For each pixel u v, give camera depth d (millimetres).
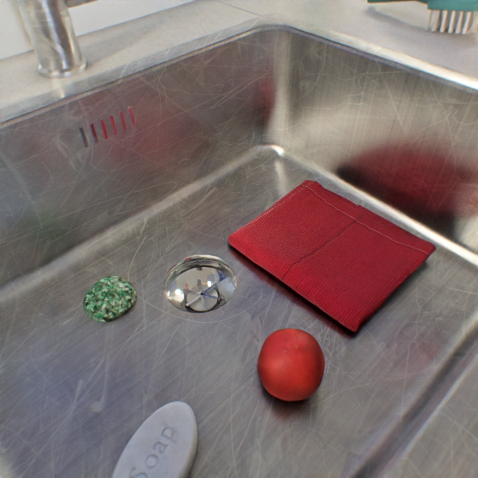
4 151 400
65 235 498
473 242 492
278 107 615
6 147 399
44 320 458
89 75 454
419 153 487
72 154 450
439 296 468
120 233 544
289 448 361
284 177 624
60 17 419
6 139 395
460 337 429
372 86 490
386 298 463
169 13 586
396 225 538
